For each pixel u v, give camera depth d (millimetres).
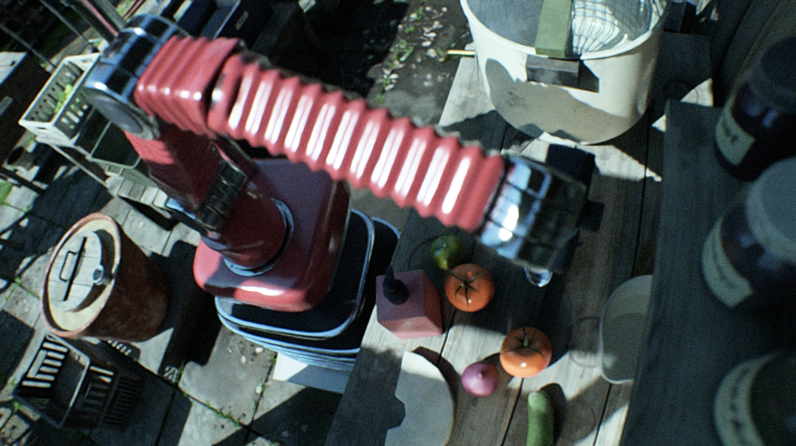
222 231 808
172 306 1818
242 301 968
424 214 367
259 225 885
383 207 1926
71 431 1885
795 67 290
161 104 391
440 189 359
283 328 1053
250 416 1686
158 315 1746
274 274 924
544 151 914
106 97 392
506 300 809
